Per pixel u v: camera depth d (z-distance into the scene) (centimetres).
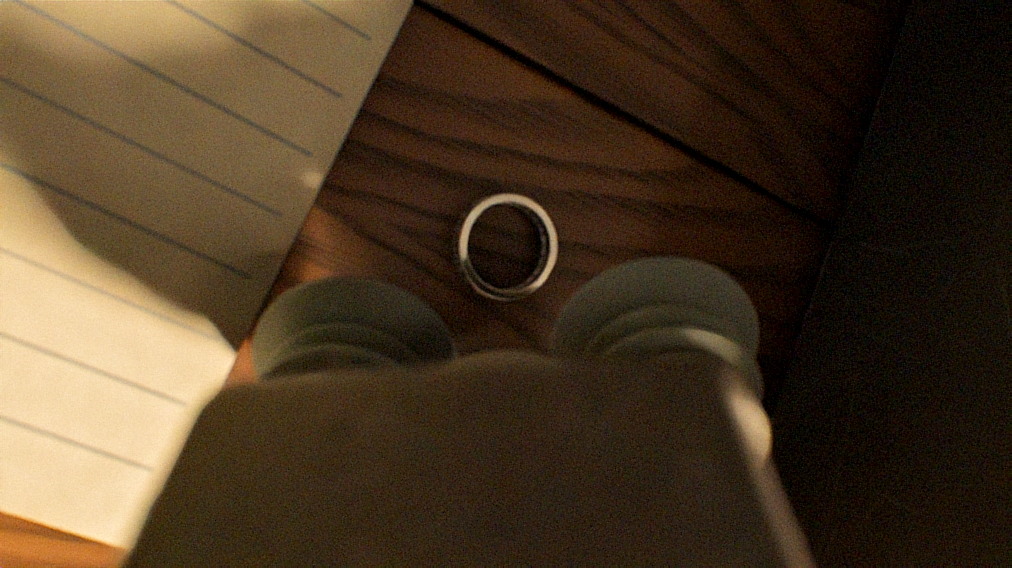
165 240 12.6
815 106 18.3
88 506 12.3
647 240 16.7
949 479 13.0
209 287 12.9
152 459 12.6
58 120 12.0
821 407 16.0
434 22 14.8
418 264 14.8
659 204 16.8
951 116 15.9
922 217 15.6
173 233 12.6
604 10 16.1
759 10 17.6
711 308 11.3
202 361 12.9
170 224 12.6
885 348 15.2
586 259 16.2
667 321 10.8
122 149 12.3
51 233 12.0
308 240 14.1
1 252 11.8
